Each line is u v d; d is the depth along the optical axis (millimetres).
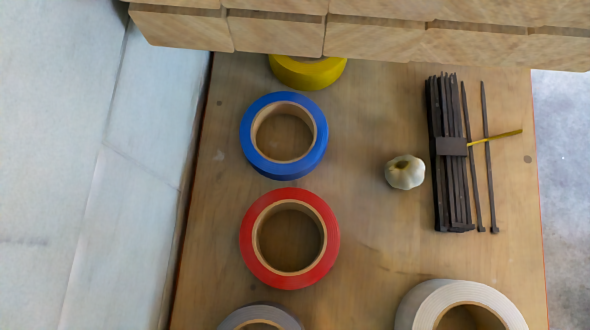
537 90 1823
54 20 213
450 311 446
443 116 486
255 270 400
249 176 487
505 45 271
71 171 242
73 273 254
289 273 399
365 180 486
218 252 463
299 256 462
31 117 202
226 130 503
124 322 339
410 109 511
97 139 268
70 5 226
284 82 514
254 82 521
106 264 297
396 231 470
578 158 1738
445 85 502
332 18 261
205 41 291
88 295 275
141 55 323
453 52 285
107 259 298
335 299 450
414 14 242
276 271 400
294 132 502
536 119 1786
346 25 262
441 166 474
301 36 276
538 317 445
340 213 475
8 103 186
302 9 244
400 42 275
